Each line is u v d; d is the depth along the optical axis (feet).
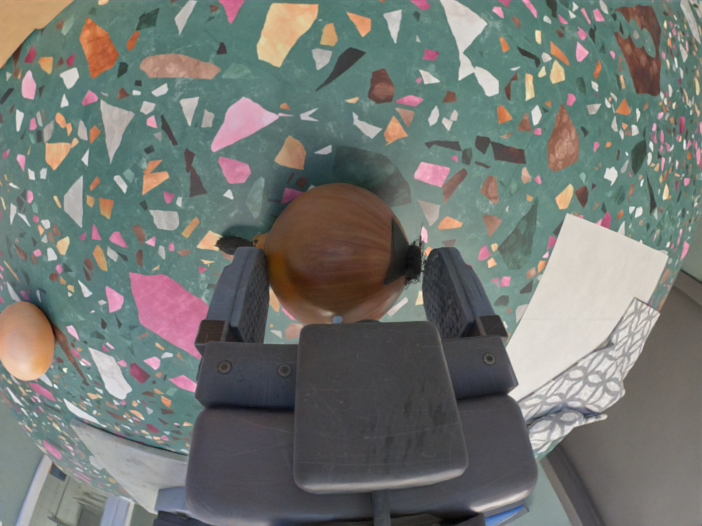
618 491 1.705
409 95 0.514
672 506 0.883
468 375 0.250
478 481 0.174
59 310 0.622
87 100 0.408
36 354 0.499
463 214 0.642
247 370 0.246
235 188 0.559
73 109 0.406
